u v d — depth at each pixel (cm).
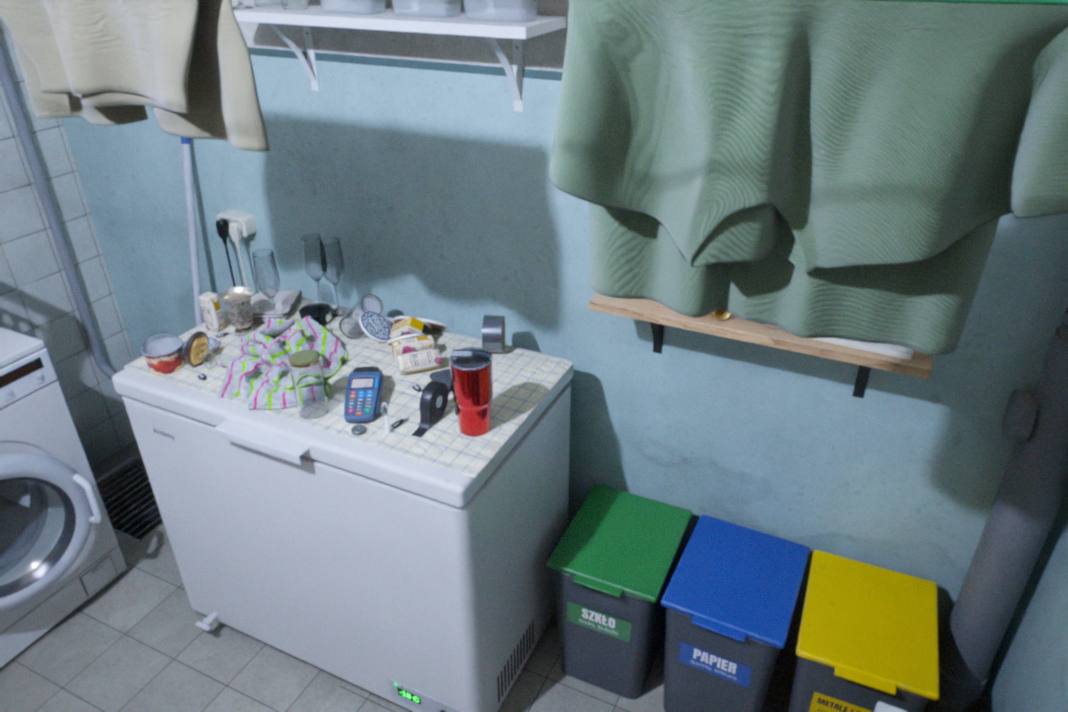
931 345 85.0
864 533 190.3
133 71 118.2
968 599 171.8
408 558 167.5
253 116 112.2
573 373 207.6
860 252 79.6
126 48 116.5
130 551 253.4
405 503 159.2
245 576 203.4
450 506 154.6
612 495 211.3
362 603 184.0
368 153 204.3
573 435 217.7
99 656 217.5
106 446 295.4
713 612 175.8
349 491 165.8
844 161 77.9
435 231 206.3
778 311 91.5
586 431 214.9
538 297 201.3
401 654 186.7
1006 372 158.1
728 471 199.9
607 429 211.2
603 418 210.1
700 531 198.8
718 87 77.6
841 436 181.1
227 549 201.0
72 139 255.4
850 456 182.4
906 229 75.8
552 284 197.5
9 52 234.3
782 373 180.4
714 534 197.8
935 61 69.6
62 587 224.9
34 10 119.9
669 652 187.8
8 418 199.1
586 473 222.1
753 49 75.8
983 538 165.8
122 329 290.9
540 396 177.5
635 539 196.4
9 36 233.3
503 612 184.9
